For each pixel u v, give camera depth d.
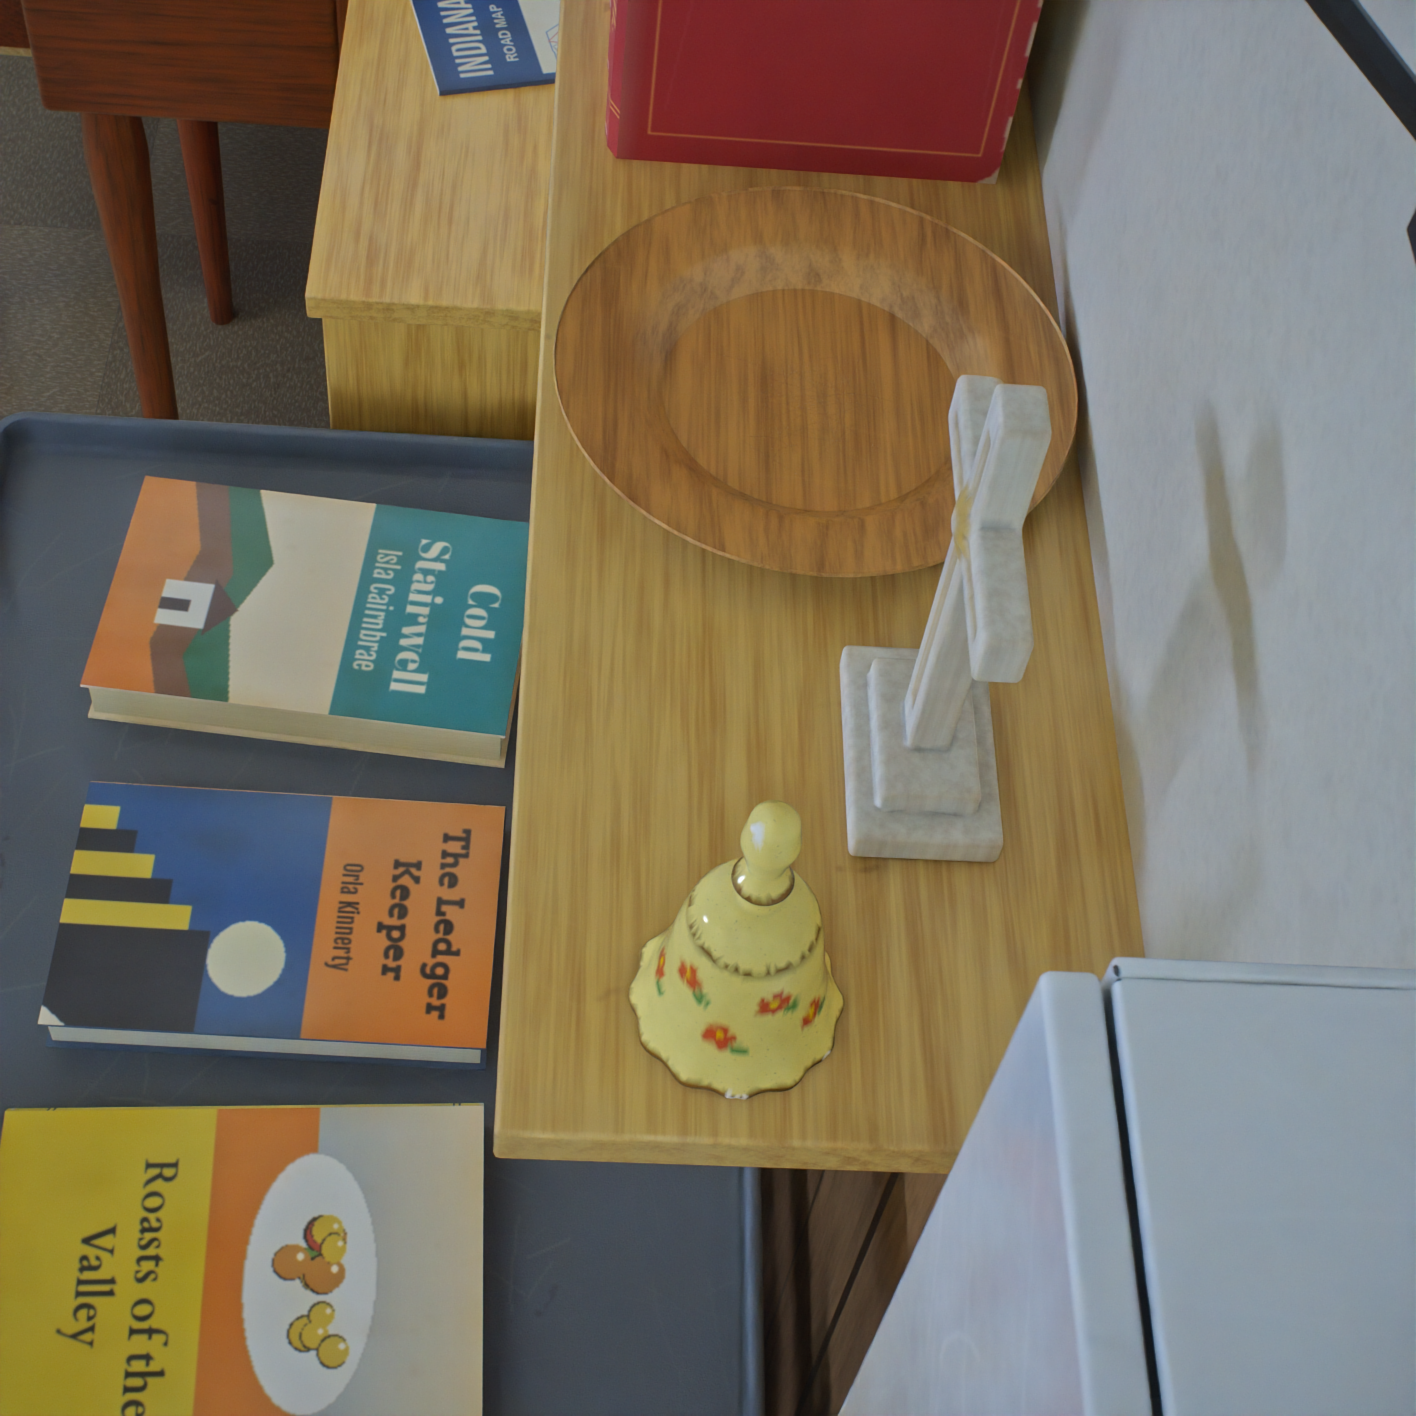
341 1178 1.031
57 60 1.767
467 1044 1.078
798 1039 0.629
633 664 0.722
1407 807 0.477
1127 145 0.745
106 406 2.447
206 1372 0.973
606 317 0.790
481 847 1.144
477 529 1.260
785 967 0.600
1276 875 0.559
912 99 0.841
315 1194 1.025
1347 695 0.516
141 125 1.855
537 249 1.300
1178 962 0.282
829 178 0.869
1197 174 0.661
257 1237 1.011
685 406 0.785
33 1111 1.037
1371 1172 0.267
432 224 1.305
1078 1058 0.275
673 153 0.863
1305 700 0.544
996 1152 0.303
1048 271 0.849
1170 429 0.676
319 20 1.735
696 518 0.738
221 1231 1.011
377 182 1.322
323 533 1.248
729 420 0.783
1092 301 0.784
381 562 1.240
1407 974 0.284
